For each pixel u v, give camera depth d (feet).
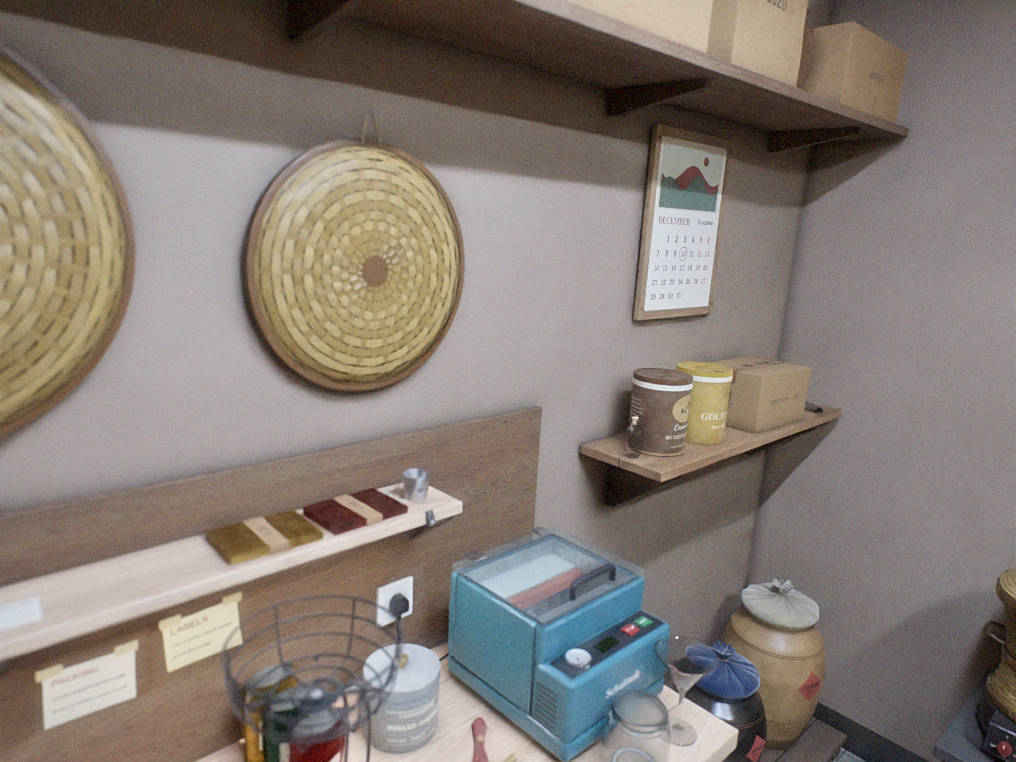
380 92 4.062
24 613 2.987
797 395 7.021
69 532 3.326
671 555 7.529
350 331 4.065
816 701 7.798
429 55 4.239
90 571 3.344
